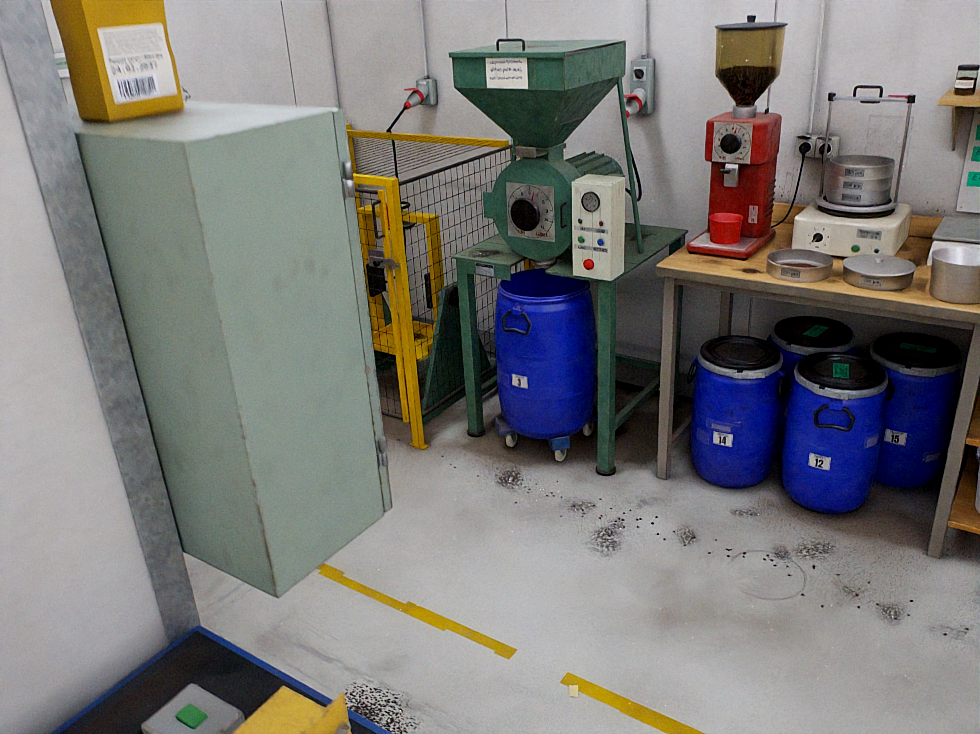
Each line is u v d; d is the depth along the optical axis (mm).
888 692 2208
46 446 921
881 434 2830
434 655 2416
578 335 3107
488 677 2329
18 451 896
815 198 3140
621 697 2240
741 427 2955
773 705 2189
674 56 3236
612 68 2850
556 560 2777
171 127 873
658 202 3505
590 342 3177
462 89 2834
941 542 2655
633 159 3364
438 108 3957
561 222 2924
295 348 959
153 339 952
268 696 1008
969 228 2711
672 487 3130
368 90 4154
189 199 815
